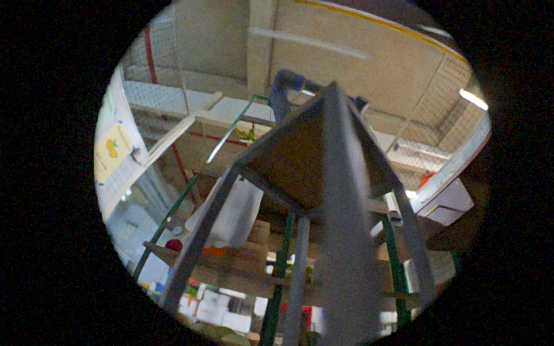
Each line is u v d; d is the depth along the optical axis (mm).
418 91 2721
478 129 883
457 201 589
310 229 1070
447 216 619
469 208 526
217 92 2700
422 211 765
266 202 1028
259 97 1762
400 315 601
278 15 2303
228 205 734
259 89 2802
